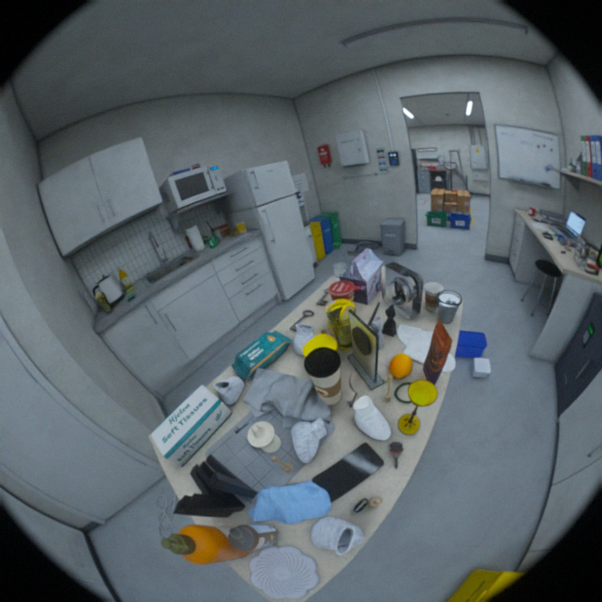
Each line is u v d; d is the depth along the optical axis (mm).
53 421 412
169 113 1353
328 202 3205
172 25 376
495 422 698
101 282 1136
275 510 286
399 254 2604
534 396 652
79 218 918
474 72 795
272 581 139
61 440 422
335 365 421
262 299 2109
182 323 1519
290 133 2536
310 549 205
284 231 2054
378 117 1917
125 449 692
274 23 648
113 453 645
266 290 2126
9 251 260
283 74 1548
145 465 787
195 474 349
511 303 1319
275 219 1935
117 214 1140
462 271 1951
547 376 675
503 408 732
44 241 631
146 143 1323
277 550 206
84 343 726
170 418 469
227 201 1989
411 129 5410
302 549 207
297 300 2315
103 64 371
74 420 505
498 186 1449
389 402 457
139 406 931
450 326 590
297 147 2701
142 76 753
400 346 596
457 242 2563
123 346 1174
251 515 284
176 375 1593
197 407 494
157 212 1617
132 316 1208
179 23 384
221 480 248
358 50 1103
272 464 389
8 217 250
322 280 2559
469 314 1431
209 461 382
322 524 233
